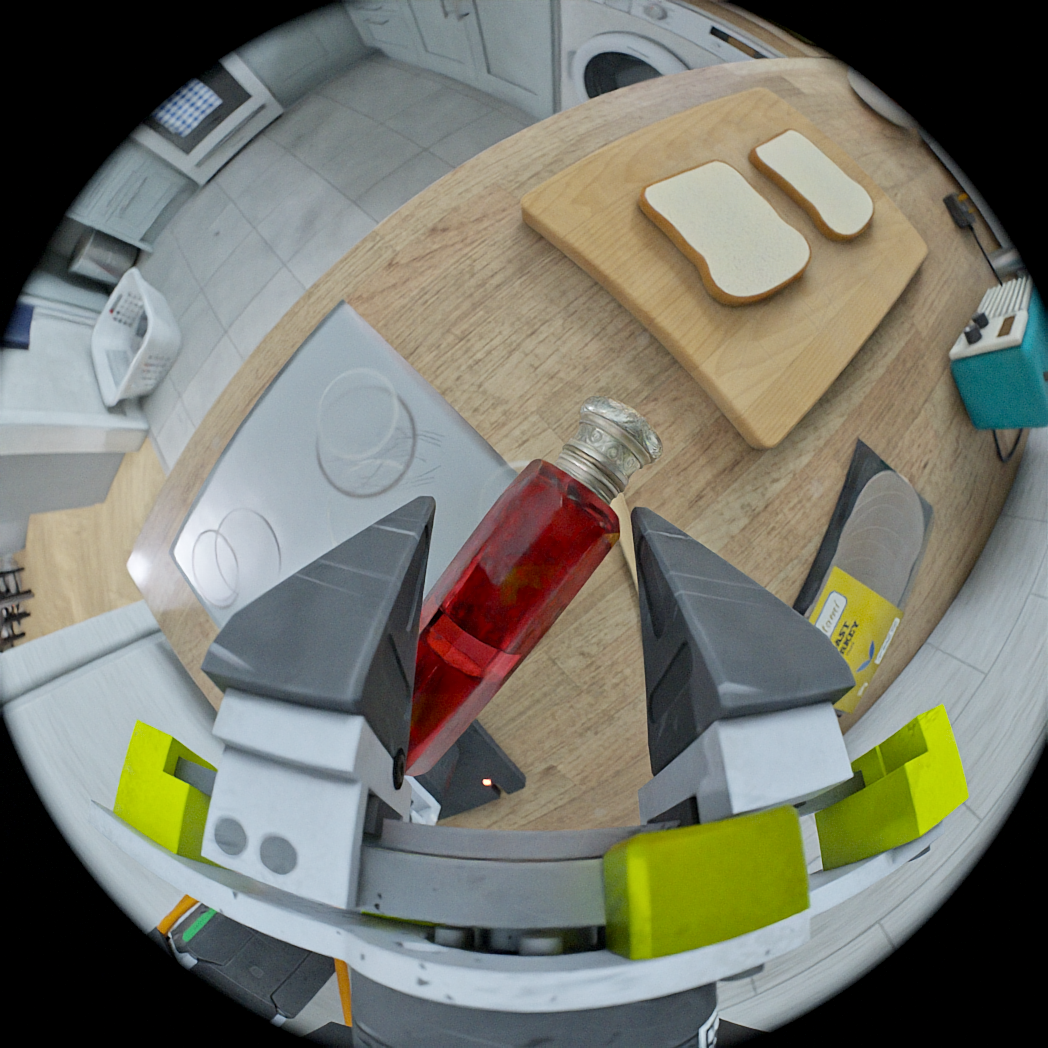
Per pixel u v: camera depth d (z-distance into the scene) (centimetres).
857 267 22.7
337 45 76.1
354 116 105.0
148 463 125.5
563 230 24.1
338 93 102.5
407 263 27.0
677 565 7.9
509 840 5.3
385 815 5.4
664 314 24.5
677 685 6.8
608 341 27.0
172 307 117.7
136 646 35.3
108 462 117.7
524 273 26.7
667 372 27.0
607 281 25.0
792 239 21.8
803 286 23.5
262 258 114.4
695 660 6.0
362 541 8.0
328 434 28.6
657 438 9.2
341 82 101.2
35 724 13.8
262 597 6.1
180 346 119.5
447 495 28.7
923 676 25.3
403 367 27.9
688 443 27.5
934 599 27.4
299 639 5.4
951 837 10.7
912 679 26.3
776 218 21.7
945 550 26.9
